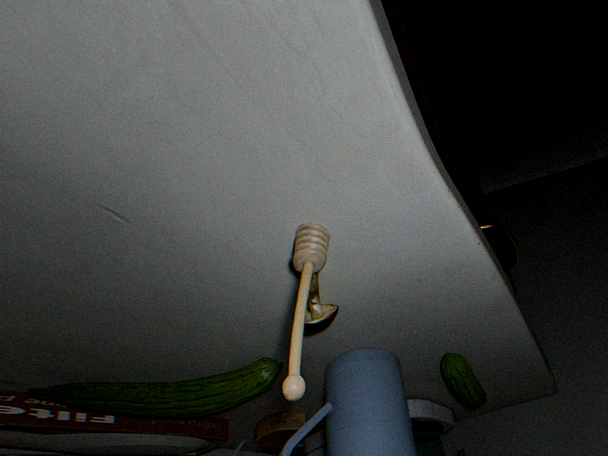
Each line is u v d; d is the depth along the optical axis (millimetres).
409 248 175
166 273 135
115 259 131
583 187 691
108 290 144
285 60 86
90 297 148
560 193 710
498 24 551
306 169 104
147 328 165
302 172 105
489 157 741
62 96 96
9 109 99
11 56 92
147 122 97
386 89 91
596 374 642
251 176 105
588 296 662
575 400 650
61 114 98
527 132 688
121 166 105
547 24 566
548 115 663
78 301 150
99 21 86
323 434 471
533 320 694
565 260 686
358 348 284
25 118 100
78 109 97
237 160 101
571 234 688
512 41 567
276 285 157
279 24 83
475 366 404
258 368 220
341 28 83
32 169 109
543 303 691
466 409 589
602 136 673
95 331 167
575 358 658
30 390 207
